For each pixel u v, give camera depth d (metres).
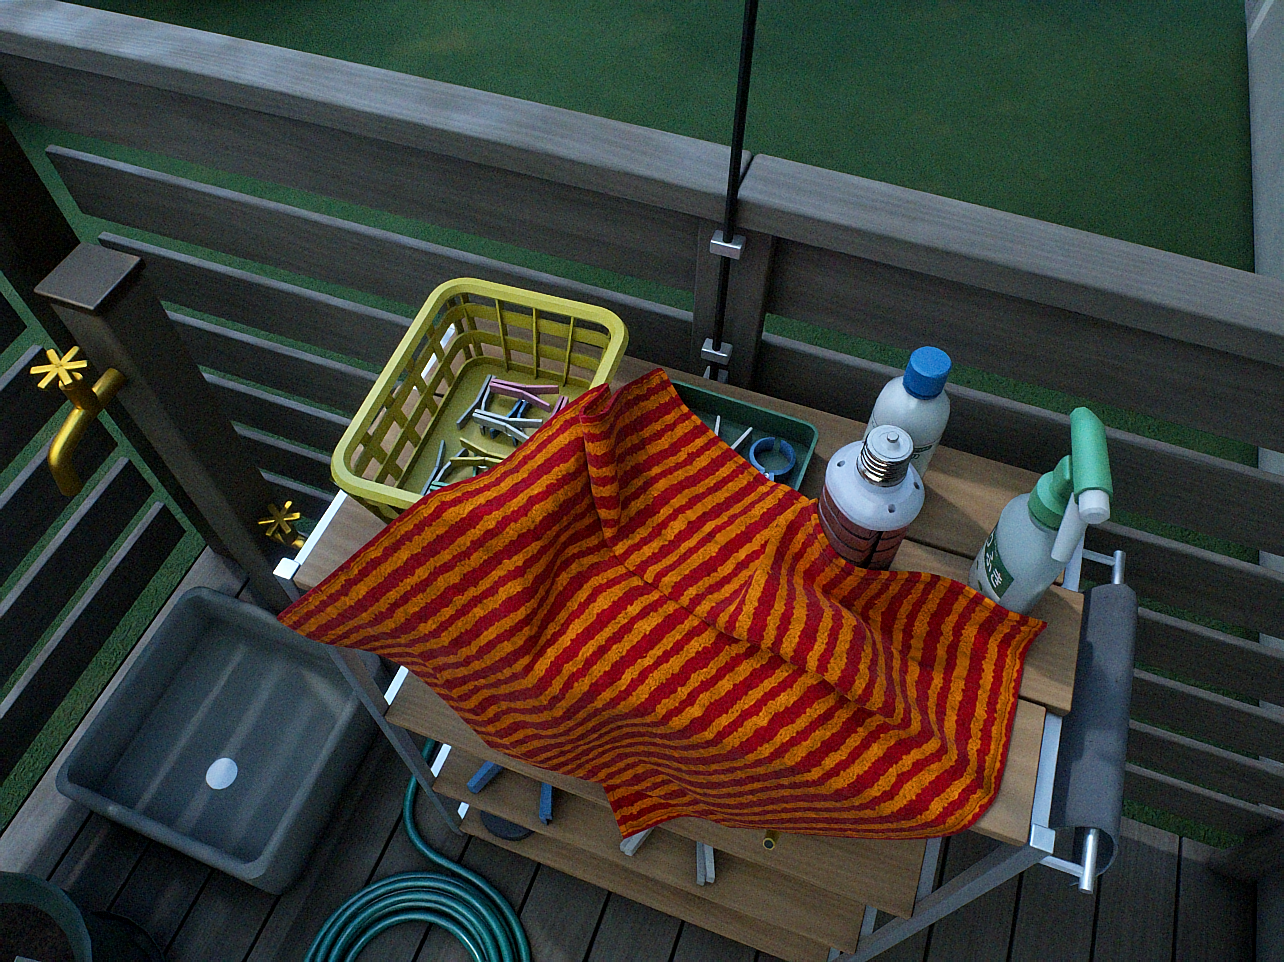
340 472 0.688
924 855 0.938
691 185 0.716
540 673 0.692
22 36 0.847
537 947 1.376
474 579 0.685
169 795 1.462
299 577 0.739
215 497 1.221
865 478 0.617
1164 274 0.661
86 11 0.863
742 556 0.708
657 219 0.814
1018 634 0.689
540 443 0.701
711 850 1.121
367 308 1.098
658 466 0.764
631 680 0.677
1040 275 0.664
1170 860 1.443
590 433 0.685
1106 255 0.672
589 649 0.686
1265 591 0.910
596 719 0.724
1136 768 1.323
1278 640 1.590
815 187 0.713
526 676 0.697
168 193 1.040
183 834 1.337
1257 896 1.410
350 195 0.933
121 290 0.942
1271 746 1.132
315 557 0.749
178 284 1.190
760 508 0.736
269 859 1.316
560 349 0.822
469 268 0.958
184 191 1.026
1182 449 0.818
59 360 0.949
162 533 1.594
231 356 1.293
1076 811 0.682
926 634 0.707
